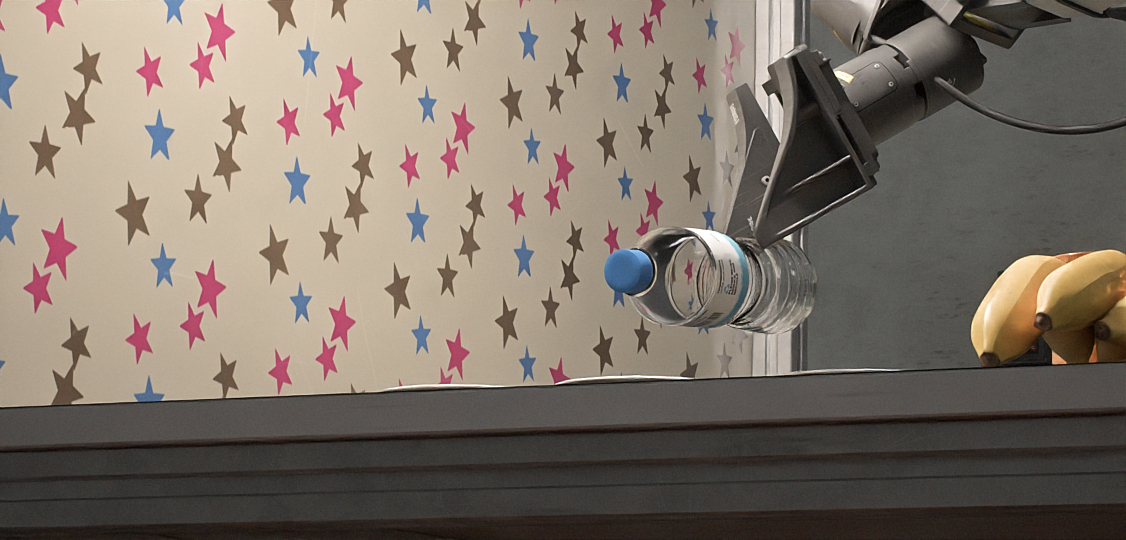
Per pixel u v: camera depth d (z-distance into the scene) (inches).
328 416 68.43
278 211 91.09
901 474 63.47
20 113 80.53
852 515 64.54
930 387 62.63
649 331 112.39
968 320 212.14
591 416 65.73
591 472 66.42
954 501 62.50
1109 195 209.23
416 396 67.57
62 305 81.68
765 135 85.95
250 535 85.68
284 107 91.67
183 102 87.08
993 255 212.05
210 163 88.10
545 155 106.01
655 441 65.46
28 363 80.28
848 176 83.10
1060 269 68.39
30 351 80.38
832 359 215.88
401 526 69.02
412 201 97.95
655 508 65.24
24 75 80.76
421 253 98.28
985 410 62.08
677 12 115.87
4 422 72.05
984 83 214.08
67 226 82.05
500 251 102.85
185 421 69.97
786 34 121.48
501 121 103.38
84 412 71.15
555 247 106.31
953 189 213.93
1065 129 83.92
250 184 89.85
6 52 80.15
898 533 90.16
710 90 118.10
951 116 214.75
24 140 80.62
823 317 216.60
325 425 68.43
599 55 110.00
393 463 68.03
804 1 122.47
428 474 68.07
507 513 66.69
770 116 121.44
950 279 213.10
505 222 103.26
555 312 106.06
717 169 118.29
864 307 215.43
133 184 84.76
